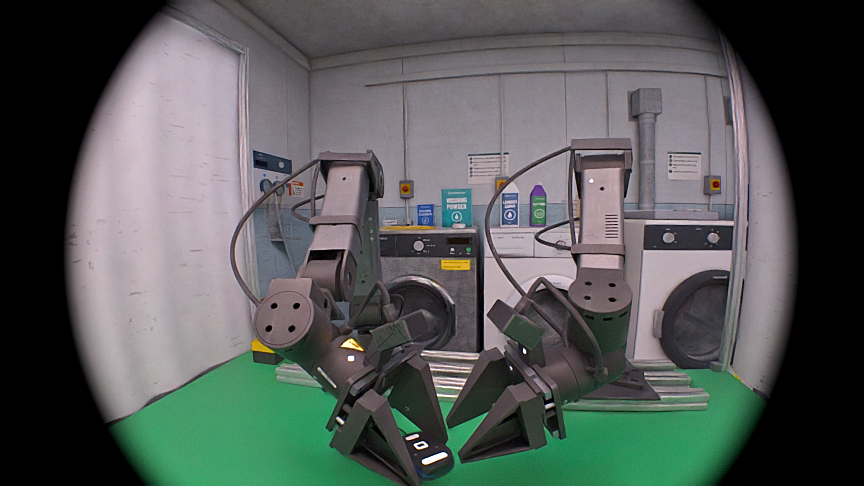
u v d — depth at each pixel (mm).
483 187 2370
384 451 302
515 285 385
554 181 2275
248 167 795
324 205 471
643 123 2028
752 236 570
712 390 551
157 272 578
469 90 2302
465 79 2297
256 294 828
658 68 2009
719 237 1334
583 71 2144
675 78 2028
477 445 315
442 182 2419
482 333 2505
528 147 2279
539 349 321
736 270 589
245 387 629
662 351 1445
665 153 2110
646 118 2009
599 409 532
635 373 566
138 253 544
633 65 2040
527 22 2028
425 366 379
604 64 2076
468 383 367
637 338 1460
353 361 340
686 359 1390
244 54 748
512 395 297
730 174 2034
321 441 474
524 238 1594
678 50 1994
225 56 716
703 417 474
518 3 1821
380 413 284
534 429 297
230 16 1611
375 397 298
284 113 2209
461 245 1655
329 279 395
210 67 675
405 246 1709
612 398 511
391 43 2311
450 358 711
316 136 2554
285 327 288
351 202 473
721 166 2041
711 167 2038
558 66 2135
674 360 1401
